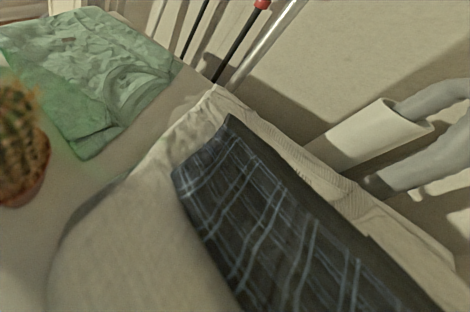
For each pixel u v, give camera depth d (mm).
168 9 672
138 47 390
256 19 472
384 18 325
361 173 400
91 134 223
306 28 405
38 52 315
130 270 124
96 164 212
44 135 166
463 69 283
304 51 418
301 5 284
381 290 134
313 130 446
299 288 126
